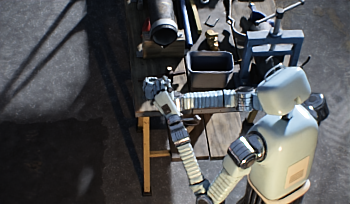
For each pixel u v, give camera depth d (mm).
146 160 3888
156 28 3434
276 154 2725
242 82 3436
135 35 3682
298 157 2795
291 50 3323
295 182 2914
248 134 2782
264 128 2743
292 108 2646
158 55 3570
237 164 2728
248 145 2735
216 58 3455
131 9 3802
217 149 3864
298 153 2775
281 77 2632
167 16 3472
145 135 3794
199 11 3813
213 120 3987
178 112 2979
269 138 2725
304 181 2972
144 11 3796
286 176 2838
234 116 4010
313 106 2853
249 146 2733
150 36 3490
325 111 2877
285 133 2707
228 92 3072
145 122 3747
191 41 3636
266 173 2829
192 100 3067
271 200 2938
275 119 2751
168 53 3567
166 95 2972
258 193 2984
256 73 3408
